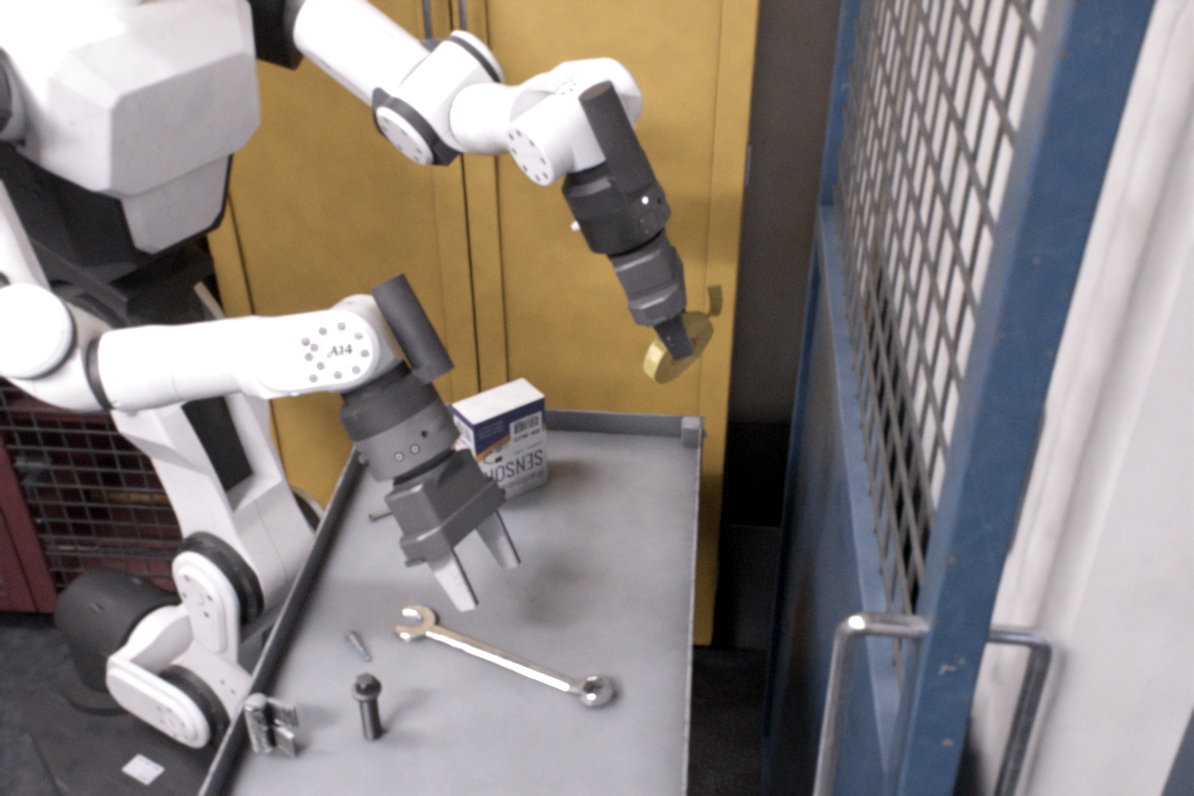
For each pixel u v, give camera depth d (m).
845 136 1.467
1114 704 0.759
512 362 1.967
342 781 1.077
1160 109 0.640
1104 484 0.685
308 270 1.910
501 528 1.155
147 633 1.942
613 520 1.352
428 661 1.187
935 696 0.731
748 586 2.266
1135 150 0.671
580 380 1.972
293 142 1.790
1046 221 0.554
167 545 2.491
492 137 1.255
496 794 1.063
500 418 1.316
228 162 1.419
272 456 1.621
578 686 1.143
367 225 1.853
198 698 1.853
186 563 1.614
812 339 1.659
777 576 1.916
